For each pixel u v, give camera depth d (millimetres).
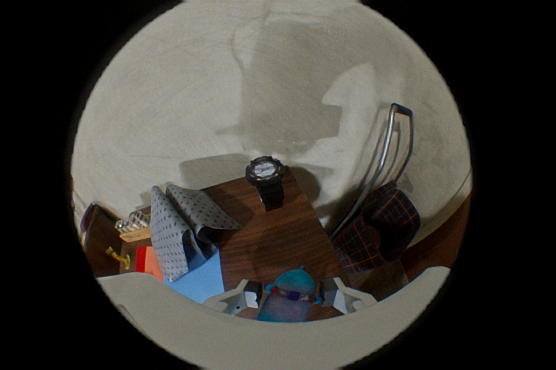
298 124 234
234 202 218
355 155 352
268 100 186
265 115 205
